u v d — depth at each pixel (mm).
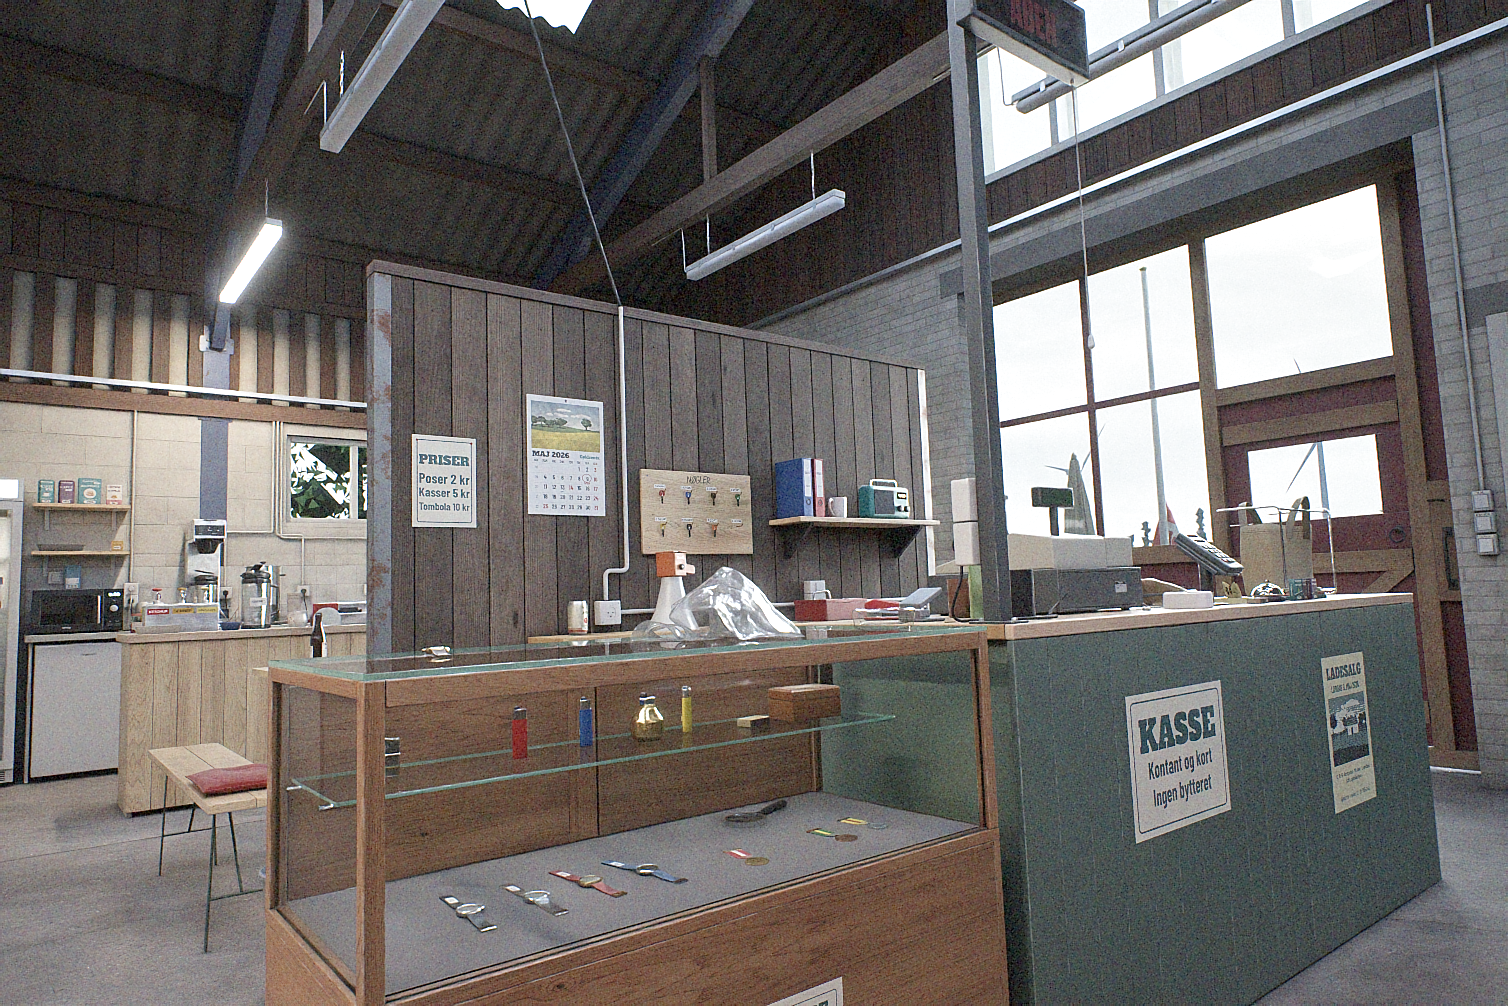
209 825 4454
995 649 1811
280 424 7386
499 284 3232
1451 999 2171
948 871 1591
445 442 3063
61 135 6268
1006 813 1780
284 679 1332
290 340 7494
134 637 4730
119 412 6730
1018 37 1946
